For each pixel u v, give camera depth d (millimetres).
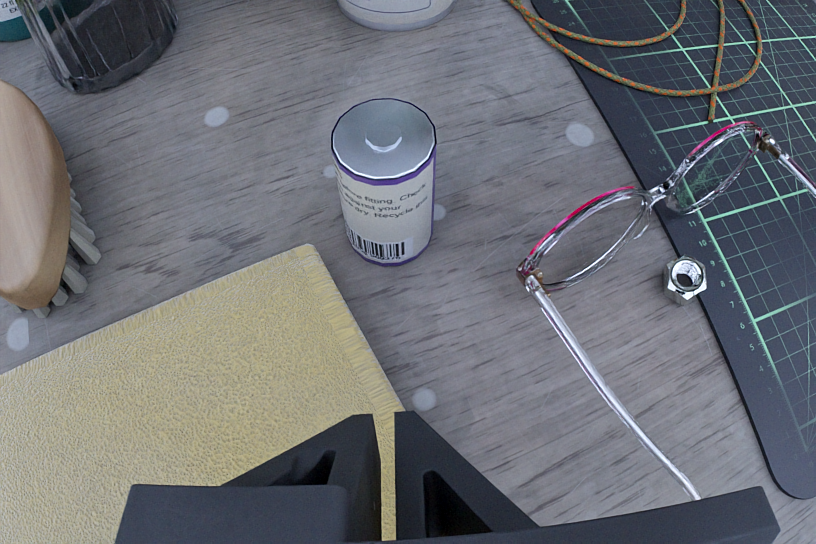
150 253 250
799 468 201
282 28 310
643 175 262
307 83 291
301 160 270
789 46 307
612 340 231
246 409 206
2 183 214
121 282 244
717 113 279
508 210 257
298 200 260
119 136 280
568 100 284
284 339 217
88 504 185
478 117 279
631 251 248
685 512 68
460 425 218
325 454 105
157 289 243
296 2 320
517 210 257
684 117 277
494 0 318
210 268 247
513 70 293
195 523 72
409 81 290
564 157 269
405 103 206
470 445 214
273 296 224
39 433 196
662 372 224
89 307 239
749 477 204
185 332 219
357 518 84
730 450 209
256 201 261
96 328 235
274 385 209
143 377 210
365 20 305
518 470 210
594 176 264
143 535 71
